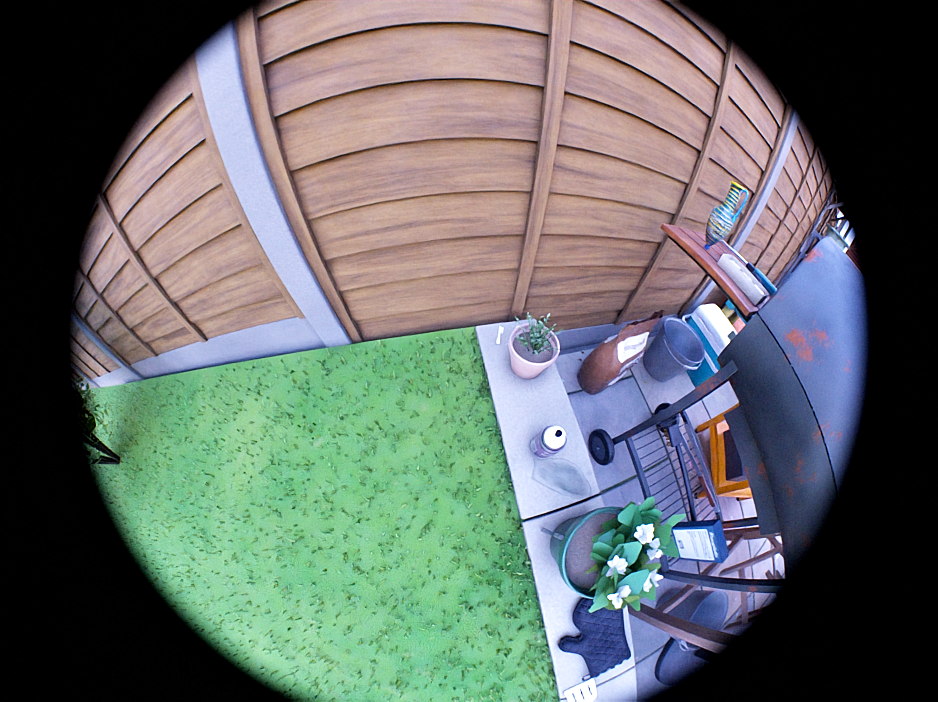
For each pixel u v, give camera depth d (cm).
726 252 37.7
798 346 12.8
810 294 10.2
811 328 10.3
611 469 77.5
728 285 27.2
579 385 101.7
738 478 47.2
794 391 13.2
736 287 27.1
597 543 25.5
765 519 15.5
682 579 27.0
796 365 13.1
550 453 47.0
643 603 38.8
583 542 30.7
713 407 88.1
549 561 38.1
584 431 88.3
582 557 28.8
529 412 62.0
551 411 62.0
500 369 70.3
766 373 19.4
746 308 23.8
